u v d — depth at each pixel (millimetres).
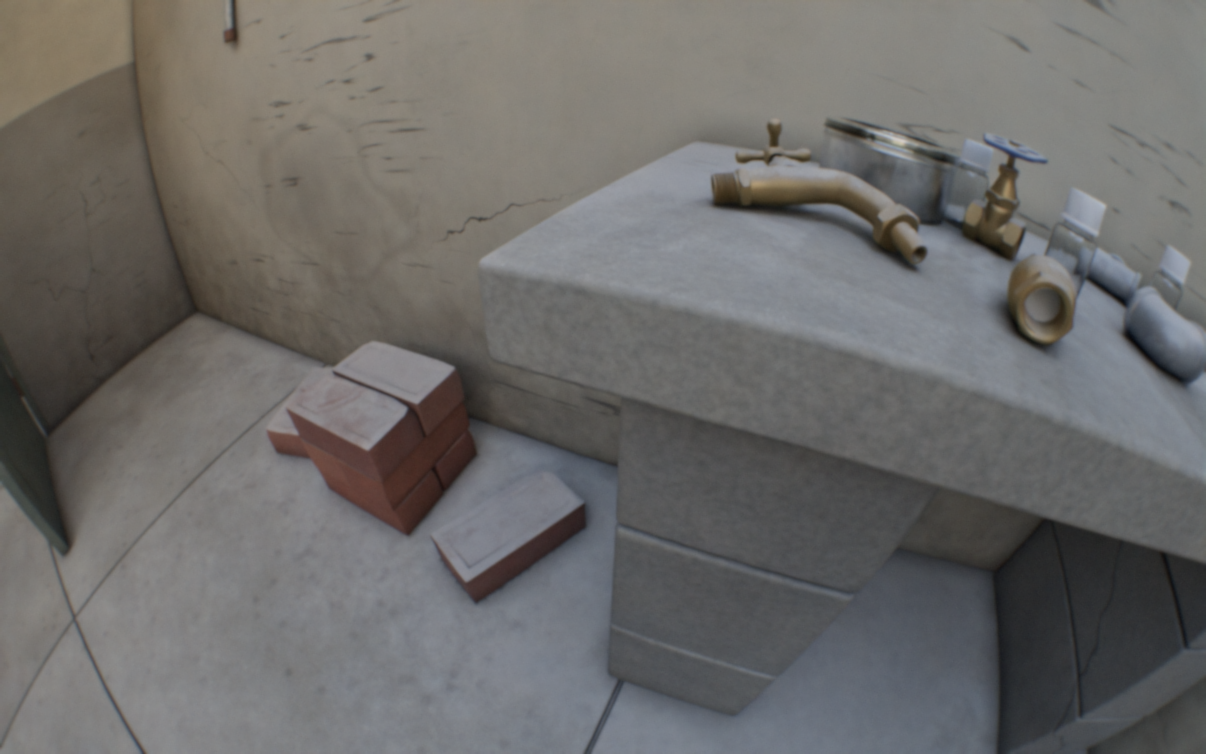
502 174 642
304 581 685
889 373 159
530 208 661
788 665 404
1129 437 120
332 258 906
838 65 394
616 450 903
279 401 1062
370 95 626
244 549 713
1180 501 109
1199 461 103
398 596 691
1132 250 318
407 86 596
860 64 382
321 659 581
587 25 465
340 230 845
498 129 598
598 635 664
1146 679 214
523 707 569
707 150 456
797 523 281
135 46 711
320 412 708
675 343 191
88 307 966
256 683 521
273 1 539
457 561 674
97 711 346
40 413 807
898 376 158
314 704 521
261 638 584
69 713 301
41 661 337
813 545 287
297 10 545
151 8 593
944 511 677
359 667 584
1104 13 175
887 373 160
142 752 341
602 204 274
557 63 510
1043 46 257
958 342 166
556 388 867
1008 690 491
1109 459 127
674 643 456
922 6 306
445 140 637
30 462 570
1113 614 327
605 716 570
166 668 482
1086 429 129
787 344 171
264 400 1060
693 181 333
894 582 717
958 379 149
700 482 292
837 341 163
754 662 422
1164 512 118
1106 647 314
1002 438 150
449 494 867
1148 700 225
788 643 376
